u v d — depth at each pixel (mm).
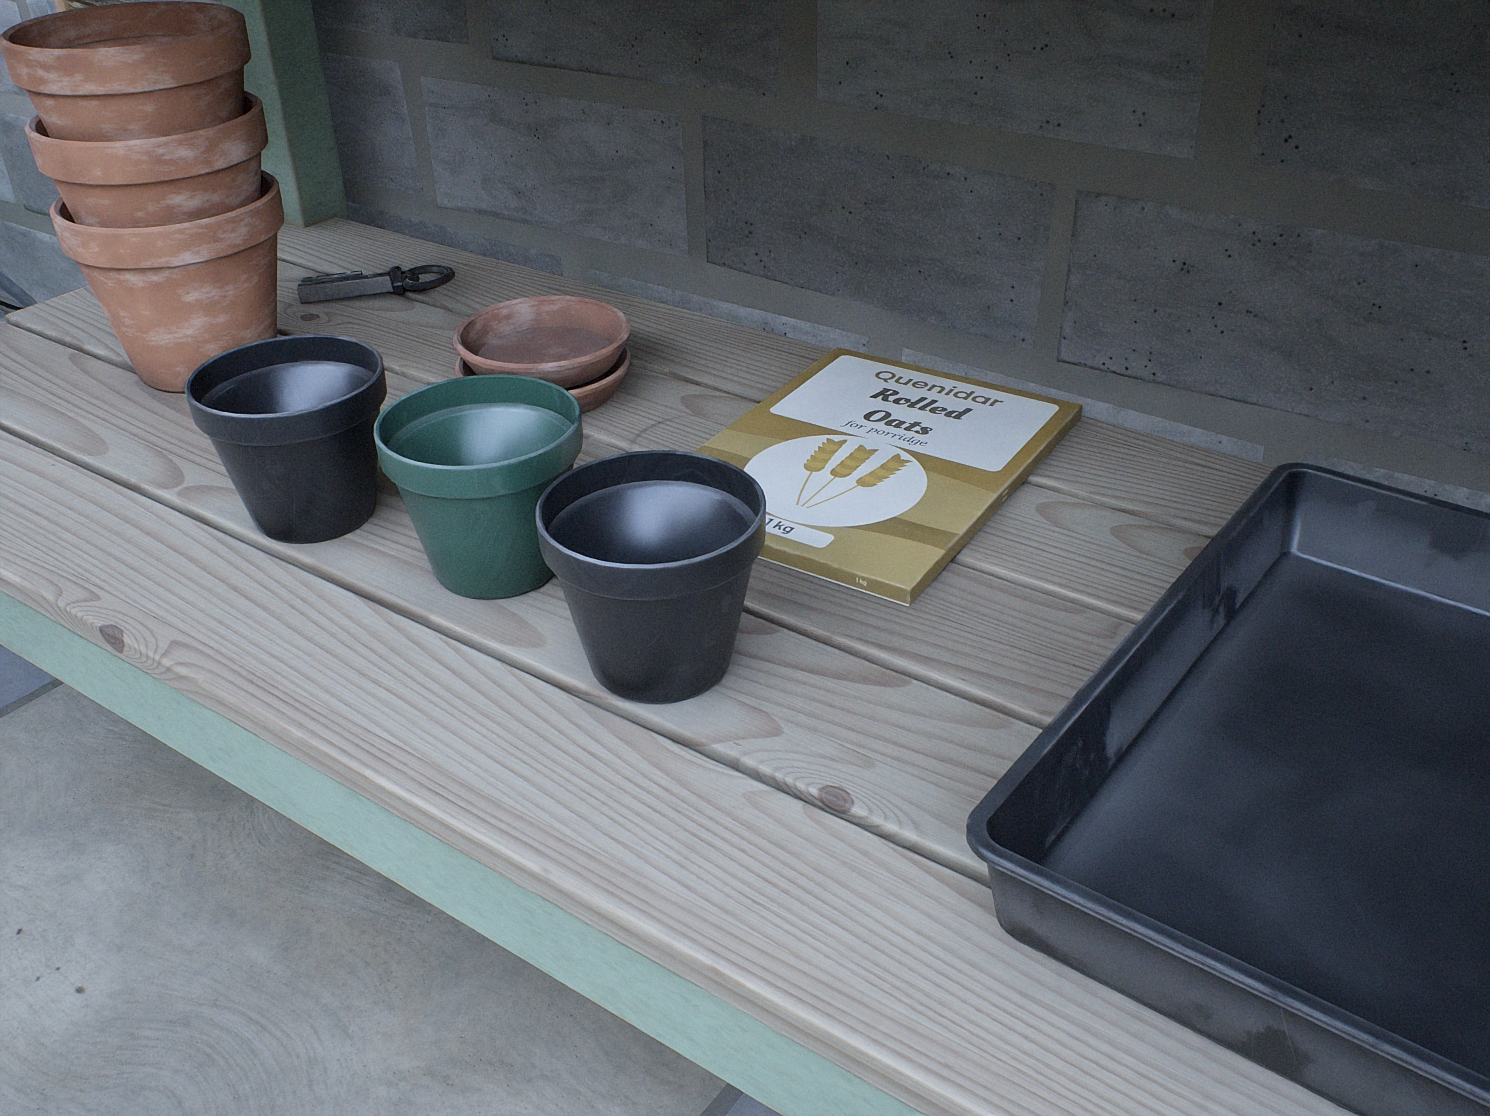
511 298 1135
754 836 606
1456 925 553
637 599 626
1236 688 683
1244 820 605
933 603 754
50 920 945
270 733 687
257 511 806
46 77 850
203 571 795
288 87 1229
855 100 980
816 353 1033
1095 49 864
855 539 789
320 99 1261
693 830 610
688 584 625
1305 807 611
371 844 689
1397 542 742
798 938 557
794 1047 548
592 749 657
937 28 919
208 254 922
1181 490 853
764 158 1047
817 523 804
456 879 652
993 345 1007
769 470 859
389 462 714
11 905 958
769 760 648
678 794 630
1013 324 988
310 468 780
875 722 670
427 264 1204
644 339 1060
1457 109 763
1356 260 829
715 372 1008
